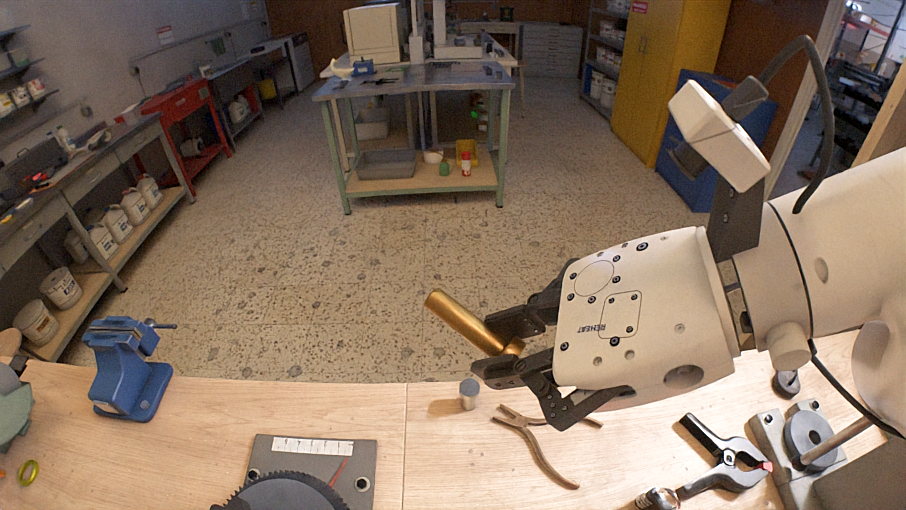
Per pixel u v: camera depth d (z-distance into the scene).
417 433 0.519
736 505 0.385
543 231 2.340
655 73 2.588
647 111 2.828
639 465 0.455
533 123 3.806
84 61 1.962
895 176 0.088
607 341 0.180
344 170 3.103
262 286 2.061
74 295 1.705
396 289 2.004
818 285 0.111
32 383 0.547
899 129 0.580
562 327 0.214
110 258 2.023
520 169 2.982
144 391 0.544
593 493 0.435
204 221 2.655
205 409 0.541
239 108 3.881
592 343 0.187
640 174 2.930
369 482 0.452
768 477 0.403
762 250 0.129
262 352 1.708
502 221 2.433
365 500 0.434
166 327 0.617
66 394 0.537
